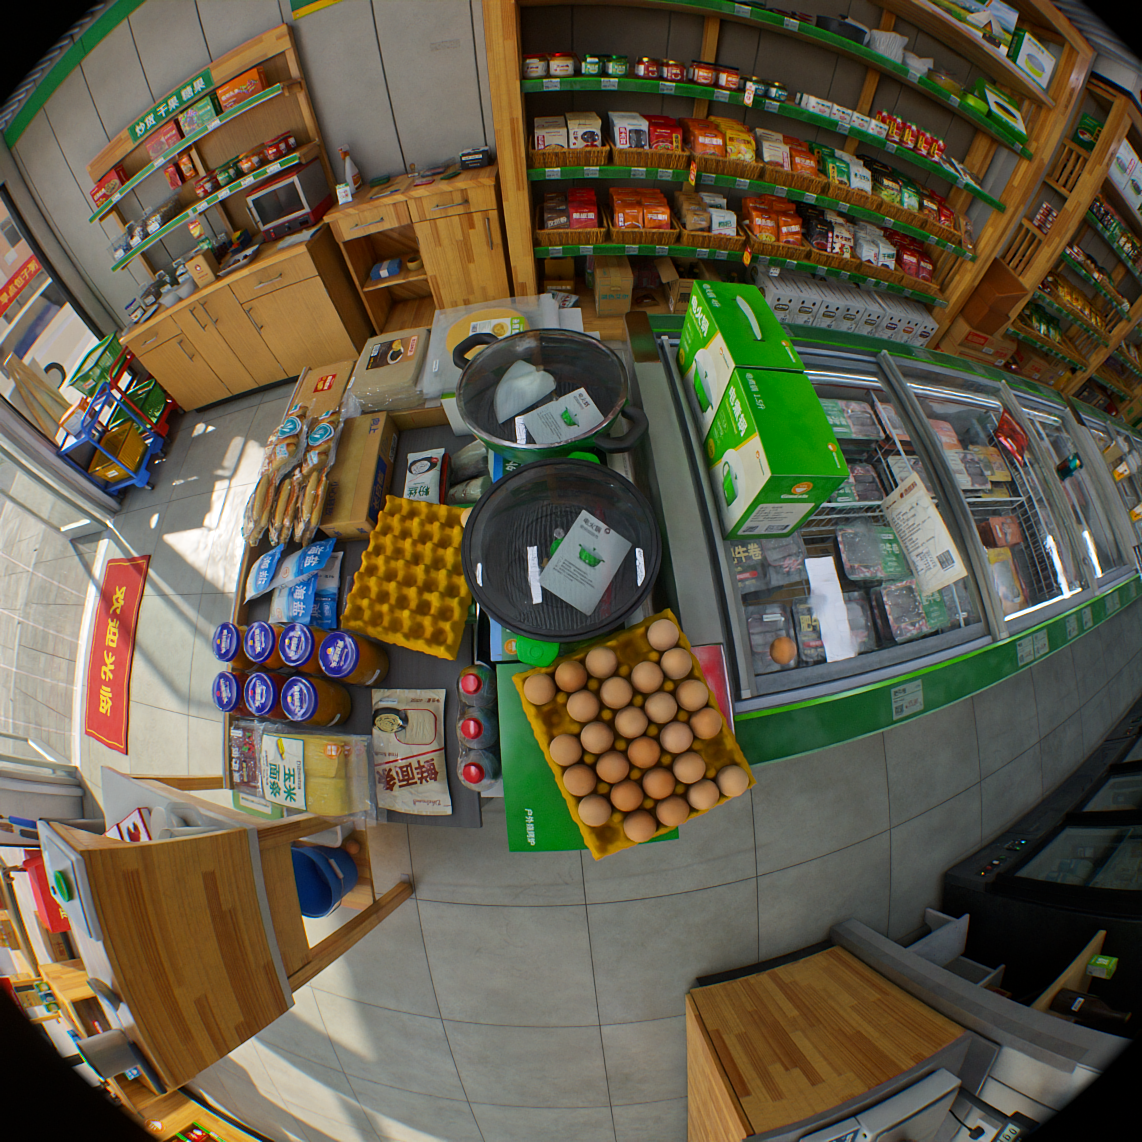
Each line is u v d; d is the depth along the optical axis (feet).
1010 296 4.290
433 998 2.800
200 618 4.639
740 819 3.883
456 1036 2.531
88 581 4.732
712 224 4.978
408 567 2.491
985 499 2.924
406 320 6.599
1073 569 2.612
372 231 4.500
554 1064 2.390
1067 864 1.837
